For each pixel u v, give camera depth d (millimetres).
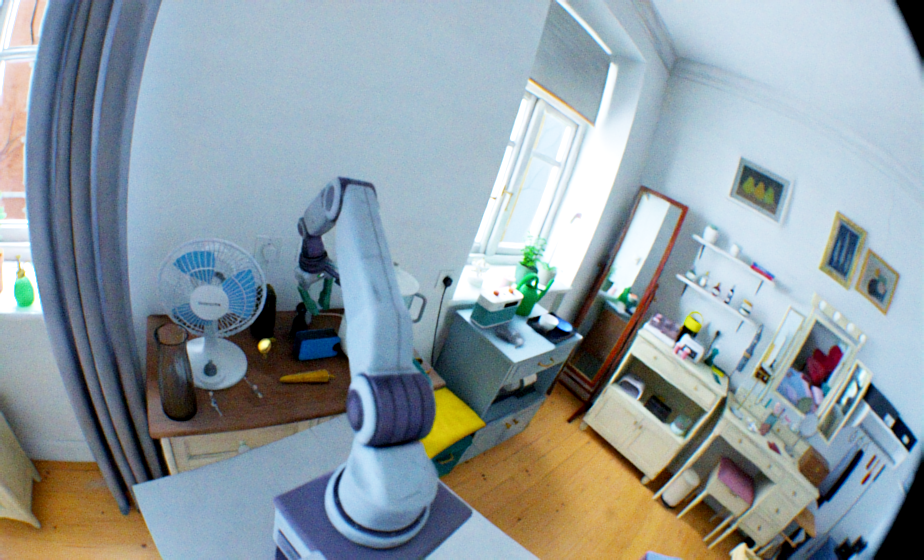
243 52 704
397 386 332
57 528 598
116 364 782
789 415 1060
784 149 1177
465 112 1122
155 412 582
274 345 922
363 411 319
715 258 1683
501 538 527
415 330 1511
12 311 581
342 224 473
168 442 588
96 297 607
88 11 360
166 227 798
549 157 2021
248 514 462
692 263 1829
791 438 943
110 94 459
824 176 929
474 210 1360
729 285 1590
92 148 549
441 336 1741
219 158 800
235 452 710
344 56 837
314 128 897
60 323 560
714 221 1685
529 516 1387
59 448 839
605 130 1920
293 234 1013
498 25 1013
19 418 709
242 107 771
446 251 1382
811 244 1059
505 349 1357
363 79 897
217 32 645
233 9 634
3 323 609
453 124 1121
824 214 959
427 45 935
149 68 599
